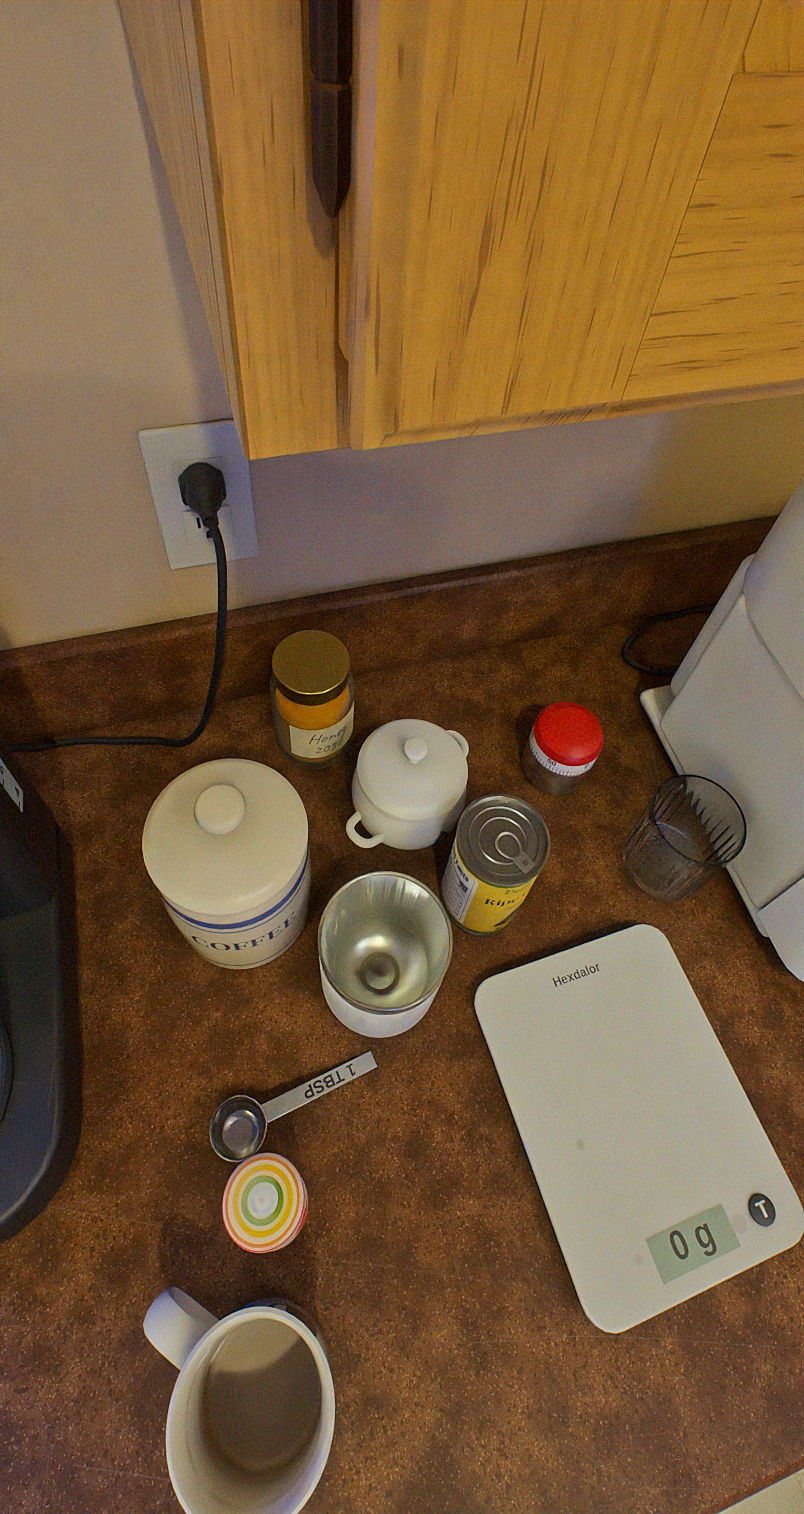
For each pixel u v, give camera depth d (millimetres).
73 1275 455
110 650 583
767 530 721
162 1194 480
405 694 704
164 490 501
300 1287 461
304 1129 506
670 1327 466
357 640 666
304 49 106
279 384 145
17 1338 438
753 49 107
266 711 681
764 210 125
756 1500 1126
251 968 560
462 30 93
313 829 623
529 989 551
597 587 711
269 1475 398
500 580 659
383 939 565
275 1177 427
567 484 618
